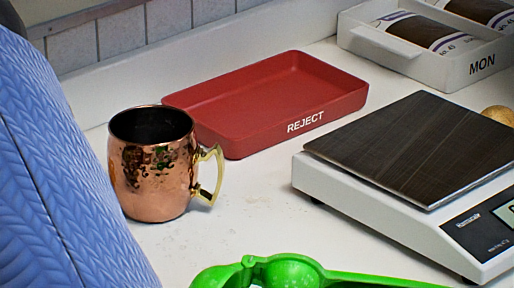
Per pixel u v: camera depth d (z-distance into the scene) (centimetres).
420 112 147.2
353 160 138.2
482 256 128.0
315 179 140.3
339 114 158.6
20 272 68.5
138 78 159.5
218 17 167.3
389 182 134.4
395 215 133.1
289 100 162.6
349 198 137.3
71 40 153.6
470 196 134.3
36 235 69.3
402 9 180.7
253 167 149.7
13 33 79.0
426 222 130.4
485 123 144.9
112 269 68.8
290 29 173.6
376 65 171.7
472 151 139.7
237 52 168.7
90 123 157.1
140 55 158.5
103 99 157.1
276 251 135.2
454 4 178.6
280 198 144.0
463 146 140.6
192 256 134.5
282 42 173.4
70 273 67.9
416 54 164.7
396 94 164.7
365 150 140.0
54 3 149.1
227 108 160.9
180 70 163.5
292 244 136.3
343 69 170.8
